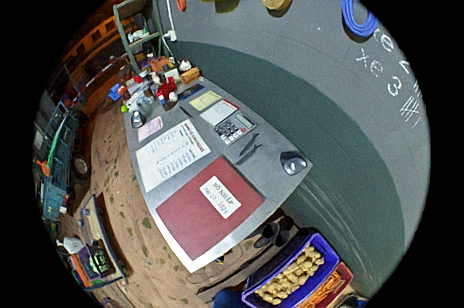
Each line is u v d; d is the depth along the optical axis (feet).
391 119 0.299
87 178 3.505
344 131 0.800
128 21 12.016
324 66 0.614
